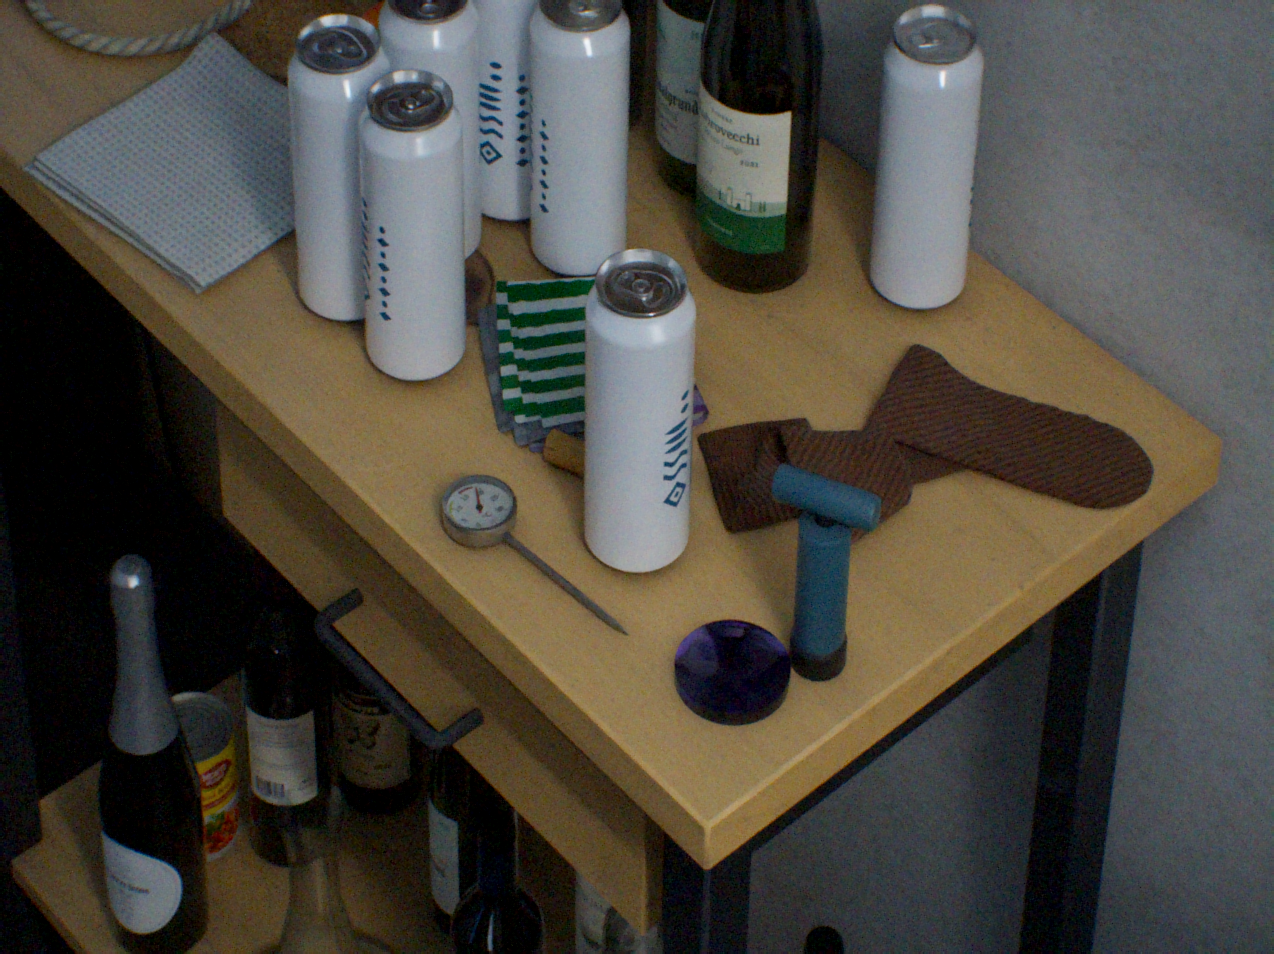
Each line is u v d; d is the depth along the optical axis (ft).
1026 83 6.990
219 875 9.389
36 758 10.447
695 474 6.764
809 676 6.354
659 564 6.526
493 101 7.134
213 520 10.884
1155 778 7.481
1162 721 7.389
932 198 6.957
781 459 6.752
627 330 6.226
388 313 6.833
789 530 6.654
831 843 8.640
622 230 7.176
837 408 6.916
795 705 6.314
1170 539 7.148
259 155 7.447
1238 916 7.423
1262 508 6.883
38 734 10.519
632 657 6.395
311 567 7.280
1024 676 7.730
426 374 6.907
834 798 8.553
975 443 6.807
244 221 7.279
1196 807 7.403
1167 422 6.907
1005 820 7.994
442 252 6.763
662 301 6.261
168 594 10.973
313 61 6.768
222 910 9.299
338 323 7.074
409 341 6.857
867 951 8.689
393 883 9.382
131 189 7.348
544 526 6.647
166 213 7.291
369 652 7.206
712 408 6.908
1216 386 6.861
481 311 7.070
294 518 7.261
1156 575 7.227
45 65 7.702
